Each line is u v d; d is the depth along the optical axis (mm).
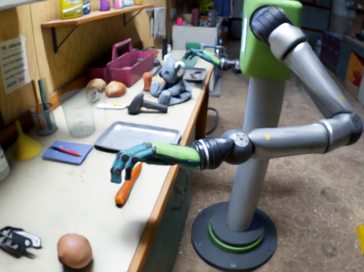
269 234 1434
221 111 2986
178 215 1135
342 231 1436
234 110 3015
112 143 843
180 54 1898
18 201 592
